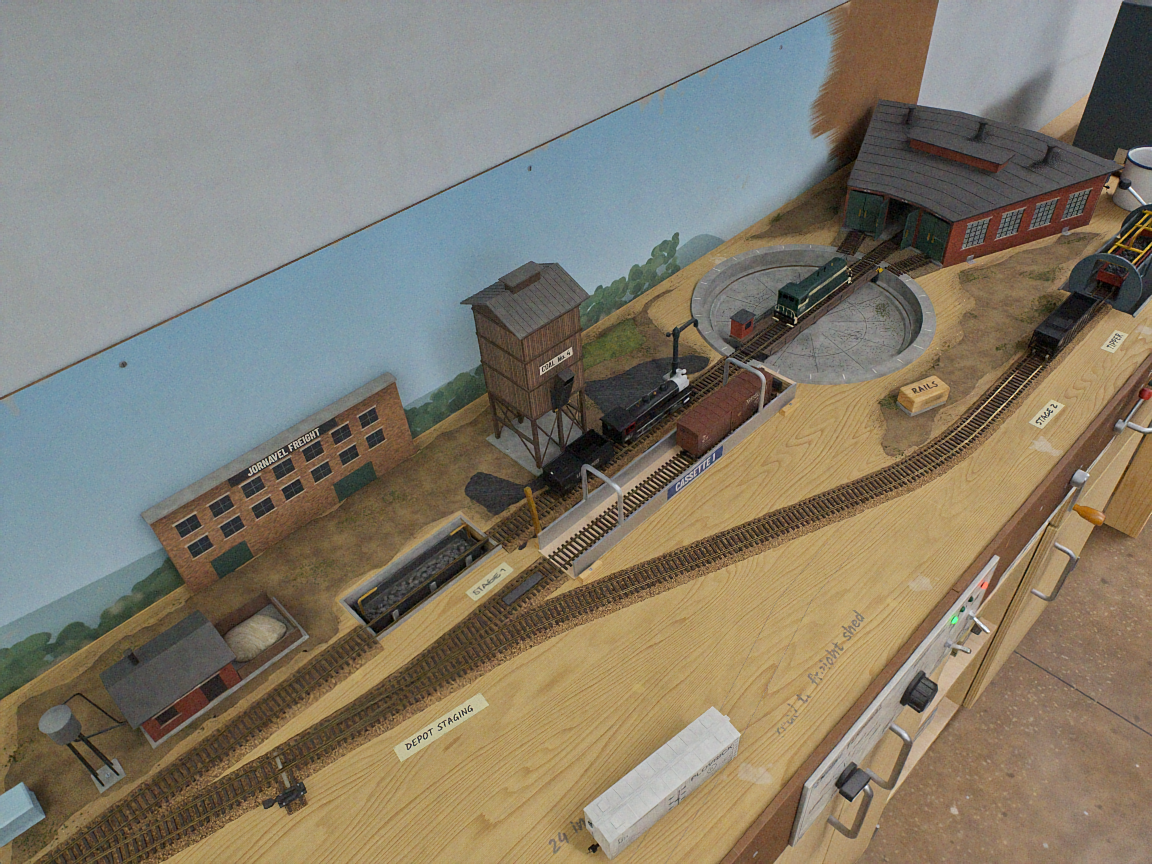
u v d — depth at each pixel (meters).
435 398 1.092
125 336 0.781
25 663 0.852
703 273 1.341
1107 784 1.763
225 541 0.931
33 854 0.738
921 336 1.186
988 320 1.210
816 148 1.471
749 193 1.388
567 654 0.854
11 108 0.639
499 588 0.918
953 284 1.281
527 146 1.018
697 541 0.944
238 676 0.844
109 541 0.855
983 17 1.714
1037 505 0.979
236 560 0.952
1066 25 2.046
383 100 0.855
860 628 0.856
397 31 0.831
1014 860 1.667
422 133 0.905
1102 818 1.715
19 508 0.775
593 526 0.968
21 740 0.818
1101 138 1.801
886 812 1.748
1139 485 2.132
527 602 0.897
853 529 0.949
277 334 0.882
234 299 0.829
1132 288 1.185
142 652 0.821
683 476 0.986
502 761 0.776
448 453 1.074
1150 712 1.871
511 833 0.729
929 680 0.881
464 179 0.974
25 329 0.718
